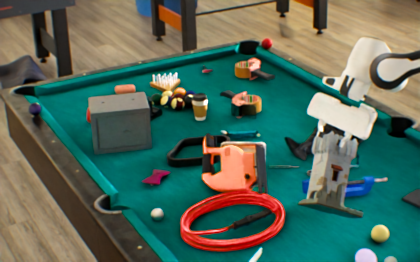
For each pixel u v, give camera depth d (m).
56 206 4.218
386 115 3.234
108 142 3.067
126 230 2.488
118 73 3.790
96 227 2.649
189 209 2.586
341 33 6.770
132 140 3.083
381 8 7.437
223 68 3.908
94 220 2.596
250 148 2.842
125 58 6.346
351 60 2.237
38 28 6.178
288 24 7.045
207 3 7.750
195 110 3.318
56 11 5.572
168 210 2.673
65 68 5.766
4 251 3.829
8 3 5.331
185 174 2.905
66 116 3.426
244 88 3.658
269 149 3.072
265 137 3.172
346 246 2.439
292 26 6.987
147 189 2.810
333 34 6.751
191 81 3.760
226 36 6.781
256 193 2.686
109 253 2.574
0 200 4.293
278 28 6.945
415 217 2.579
